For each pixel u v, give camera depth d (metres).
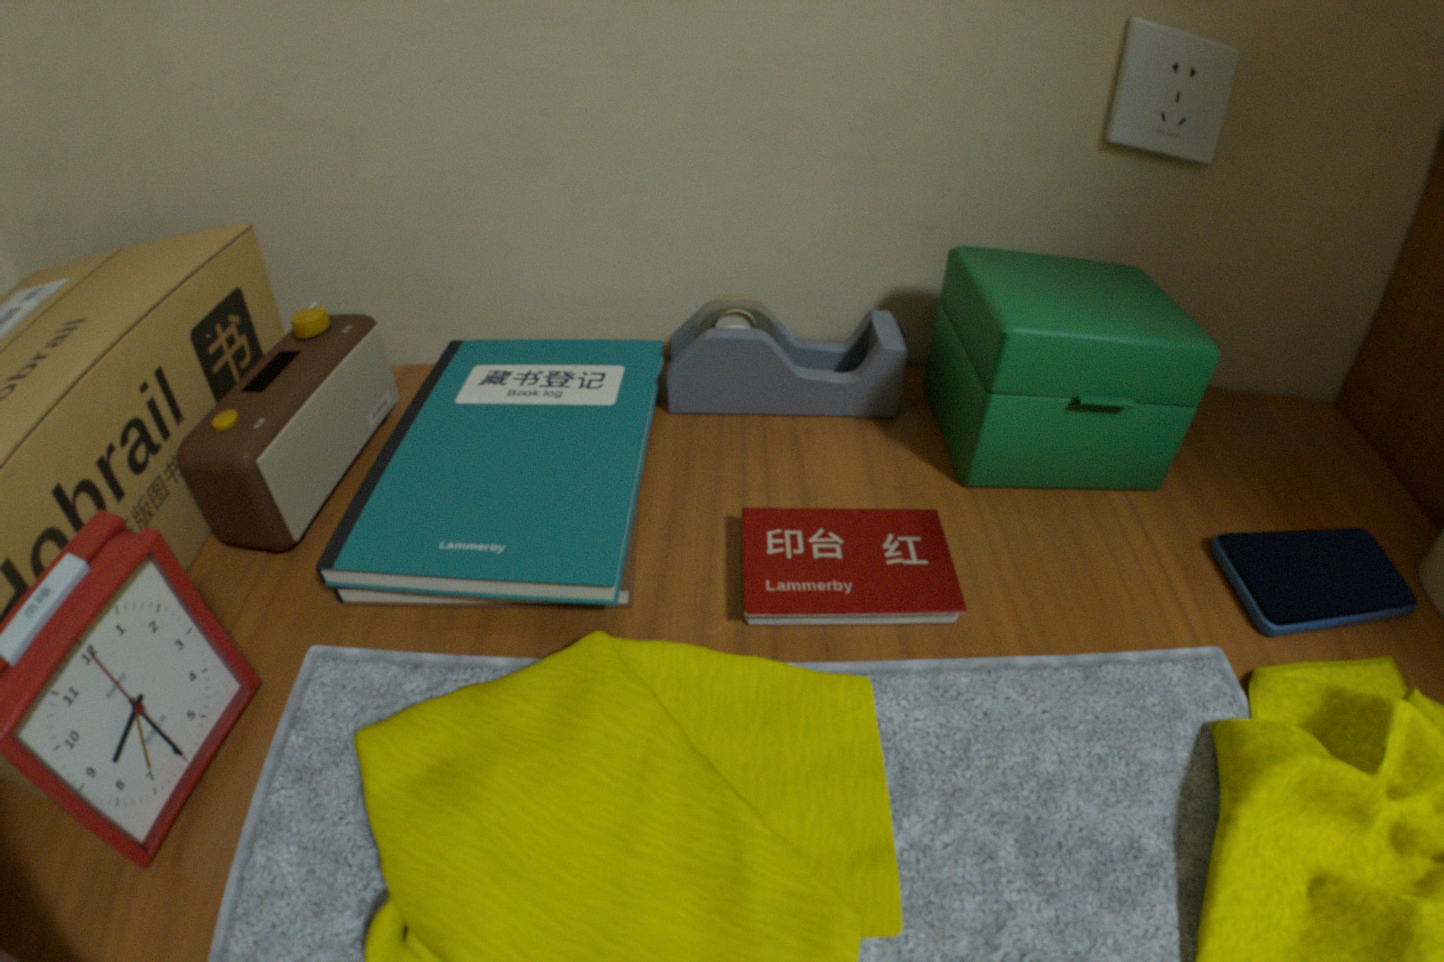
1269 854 0.217
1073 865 0.234
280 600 0.318
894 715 0.285
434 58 0.352
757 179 0.418
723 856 0.230
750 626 0.324
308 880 0.214
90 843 0.205
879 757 0.269
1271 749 0.233
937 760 0.270
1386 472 0.441
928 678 0.299
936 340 0.442
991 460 0.386
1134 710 0.285
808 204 0.429
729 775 0.256
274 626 0.306
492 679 0.290
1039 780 0.262
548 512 0.334
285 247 0.424
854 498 0.391
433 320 0.474
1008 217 0.433
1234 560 0.348
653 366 0.433
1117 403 0.353
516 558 0.311
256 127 0.363
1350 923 0.183
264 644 0.297
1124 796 0.254
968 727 0.281
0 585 0.188
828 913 0.217
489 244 0.439
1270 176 0.397
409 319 0.472
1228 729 0.260
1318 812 0.227
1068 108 0.381
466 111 0.377
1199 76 0.348
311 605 0.317
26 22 0.254
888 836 0.244
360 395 0.385
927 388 0.464
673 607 0.330
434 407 0.396
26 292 0.322
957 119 0.390
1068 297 0.364
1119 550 0.367
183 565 0.322
